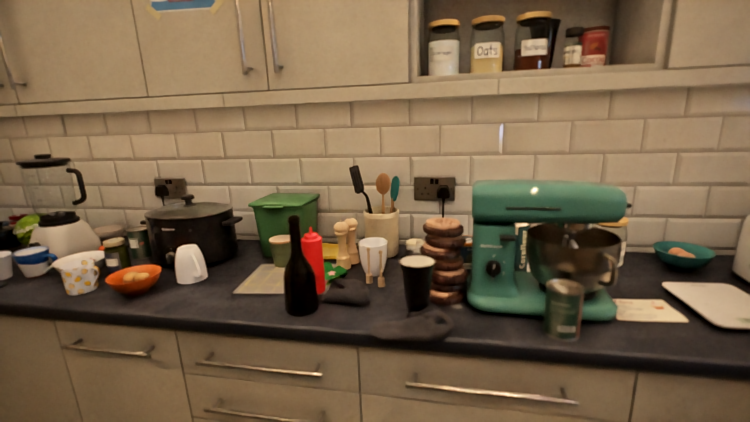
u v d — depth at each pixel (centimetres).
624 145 119.5
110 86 114.9
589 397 80.5
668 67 85.8
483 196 87.6
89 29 111.4
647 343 77.4
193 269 113.8
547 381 81.4
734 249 121.3
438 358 85.2
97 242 144.3
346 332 86.1
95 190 164.5
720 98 111.4
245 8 100.9
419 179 134.3
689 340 77.9
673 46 84.5
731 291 94.1
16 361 114.0
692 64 84.7
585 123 120.2
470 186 132.6
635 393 78.2
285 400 97.2
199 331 94.7
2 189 174.7
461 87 95.4
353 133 135.6
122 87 114.2
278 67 100.9
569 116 120.5
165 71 110.1
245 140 144.5
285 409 98.0
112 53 111.9
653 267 114.2
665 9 84.7
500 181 92.2
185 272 113.1
